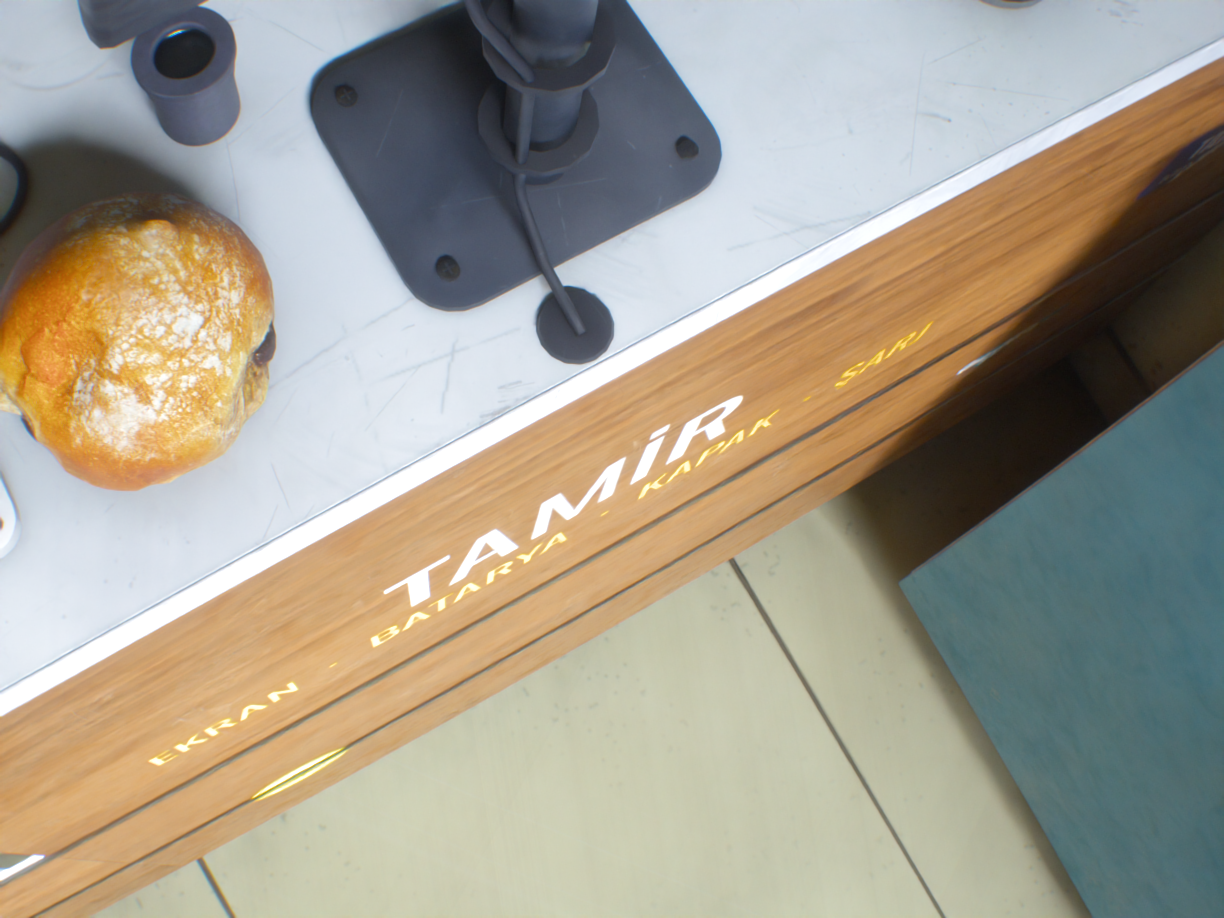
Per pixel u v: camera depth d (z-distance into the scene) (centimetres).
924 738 146.2
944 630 136.2
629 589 116.5
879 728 146.1
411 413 51.8
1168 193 90.3
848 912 140.9
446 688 112.0
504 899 138.5
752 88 56.5
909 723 146.5
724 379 66.2
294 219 53.3
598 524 82.5
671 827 141.8
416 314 52.8
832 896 141.2
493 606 88.3
